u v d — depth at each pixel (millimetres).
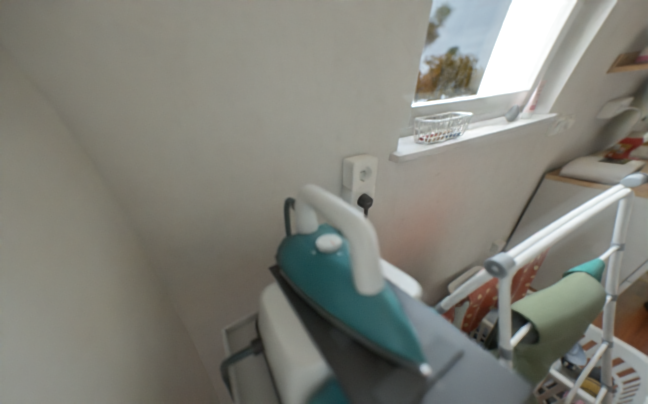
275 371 287
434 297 1353
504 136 930
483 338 1177
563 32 914
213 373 608
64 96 283
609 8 888
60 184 234
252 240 496
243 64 352
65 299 190
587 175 1271
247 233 482
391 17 452
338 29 407
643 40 1156
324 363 239
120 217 339
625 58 1128
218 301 517
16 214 177
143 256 377
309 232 354
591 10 913
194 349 526
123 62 292
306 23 376
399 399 198
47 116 265
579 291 528
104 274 249
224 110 364
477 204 1095
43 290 174
